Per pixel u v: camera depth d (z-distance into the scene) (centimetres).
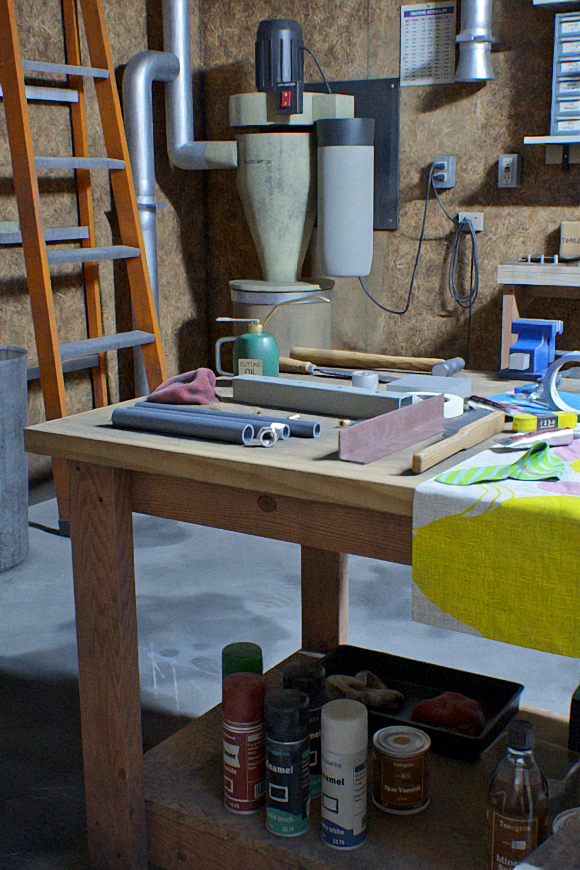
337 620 214.1
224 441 144.5
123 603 157.0
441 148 402.2
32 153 344.3
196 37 443.8
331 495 128.2
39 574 326.4
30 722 236.8
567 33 355.0
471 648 272.0
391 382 171.2
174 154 417.1
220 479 136.6
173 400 168.3
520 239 393.1
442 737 177.2
